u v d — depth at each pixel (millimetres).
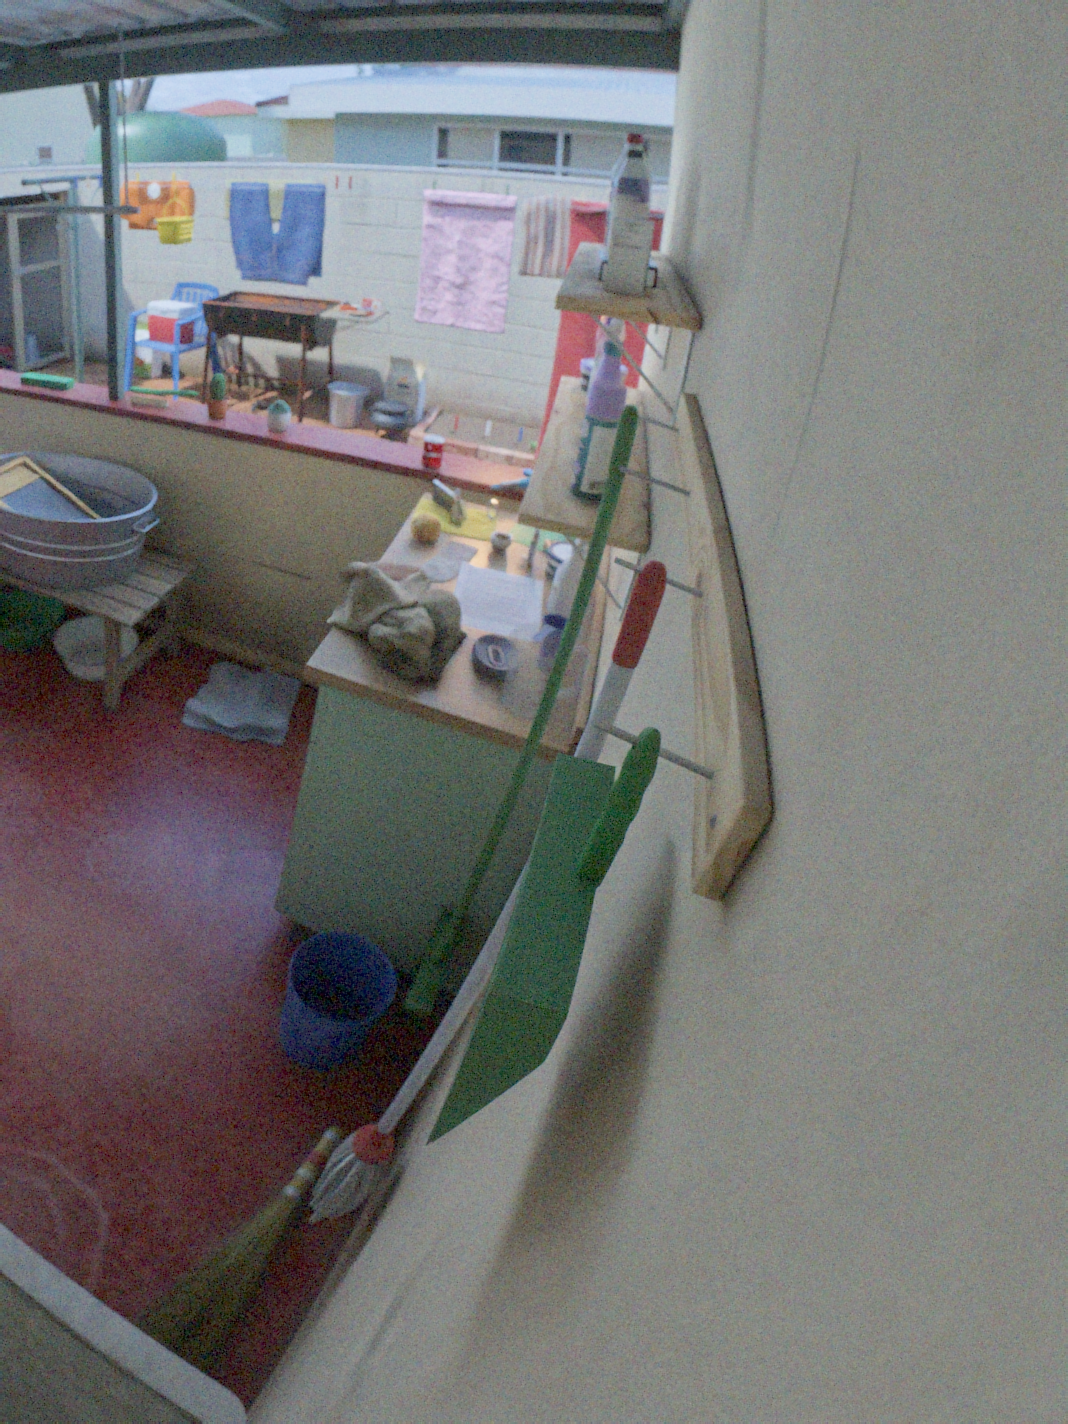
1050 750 102
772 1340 95
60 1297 565
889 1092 112
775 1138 154
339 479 2450
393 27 2118
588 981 505
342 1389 467
